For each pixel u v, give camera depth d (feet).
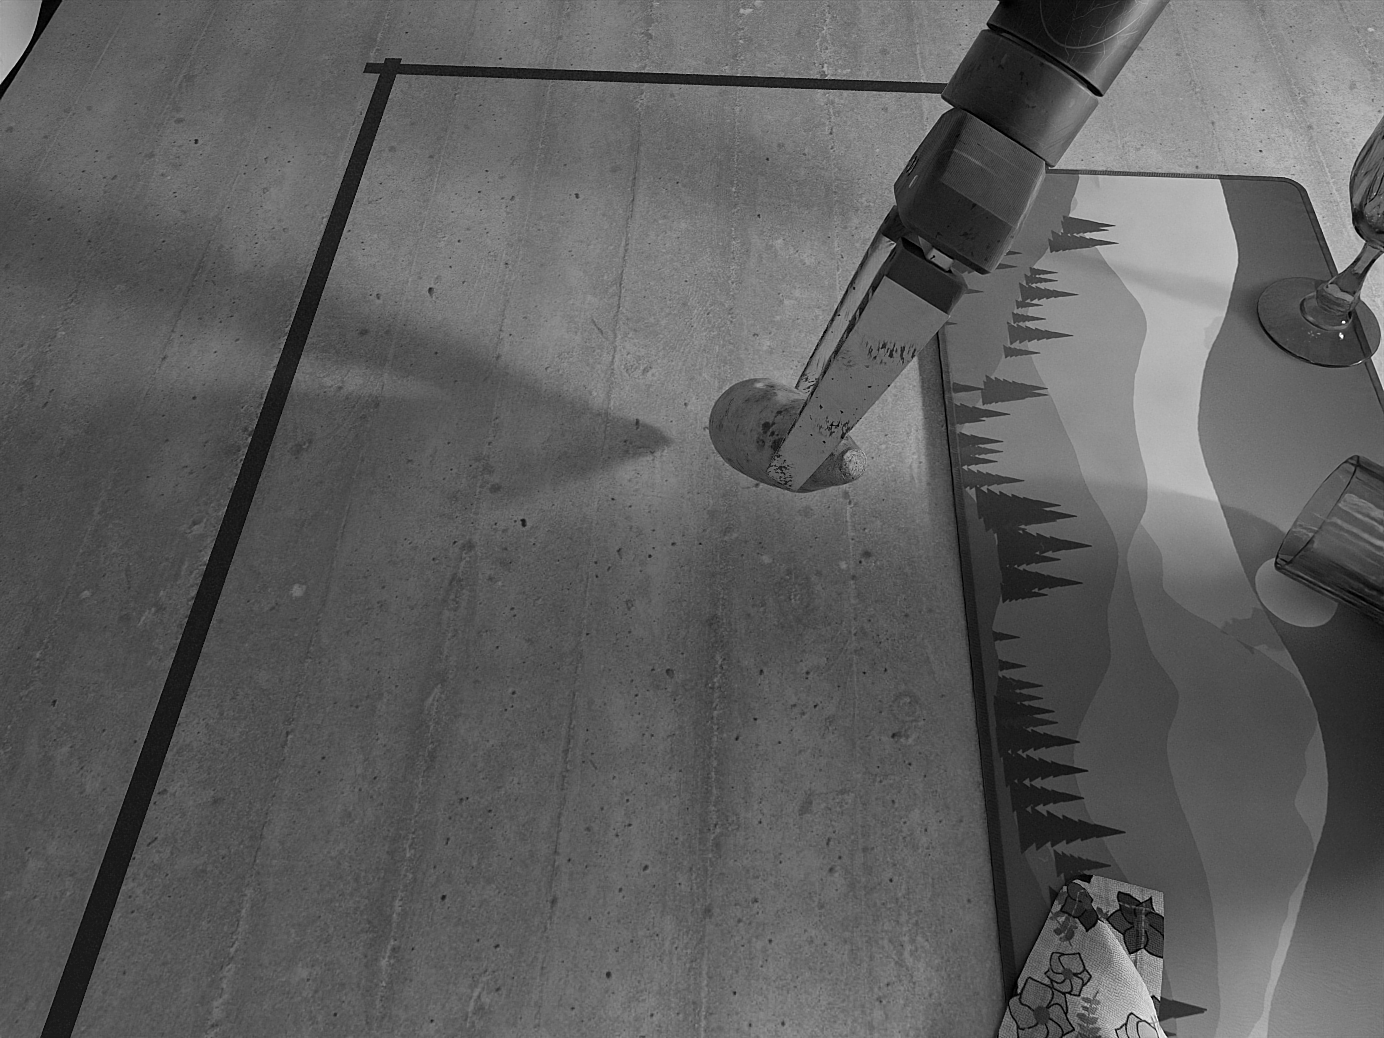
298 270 2.052
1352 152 2.251
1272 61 2.418
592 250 2.084
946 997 1.366
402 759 1.531
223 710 1.570
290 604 1.665
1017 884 1.430
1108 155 2.243
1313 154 2.247
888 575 1.698
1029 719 1.556
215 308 1.998
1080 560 1.700
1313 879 1.436
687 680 1.599
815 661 1.617
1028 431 1.837
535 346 1.951
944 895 1.434
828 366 1.420
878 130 2.282
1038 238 2.091
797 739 1.550
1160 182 2.180
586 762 1.530
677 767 1.527
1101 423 1.847
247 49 2.423
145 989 1.367
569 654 1.621
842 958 1.391
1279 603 1.660
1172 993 1.359
